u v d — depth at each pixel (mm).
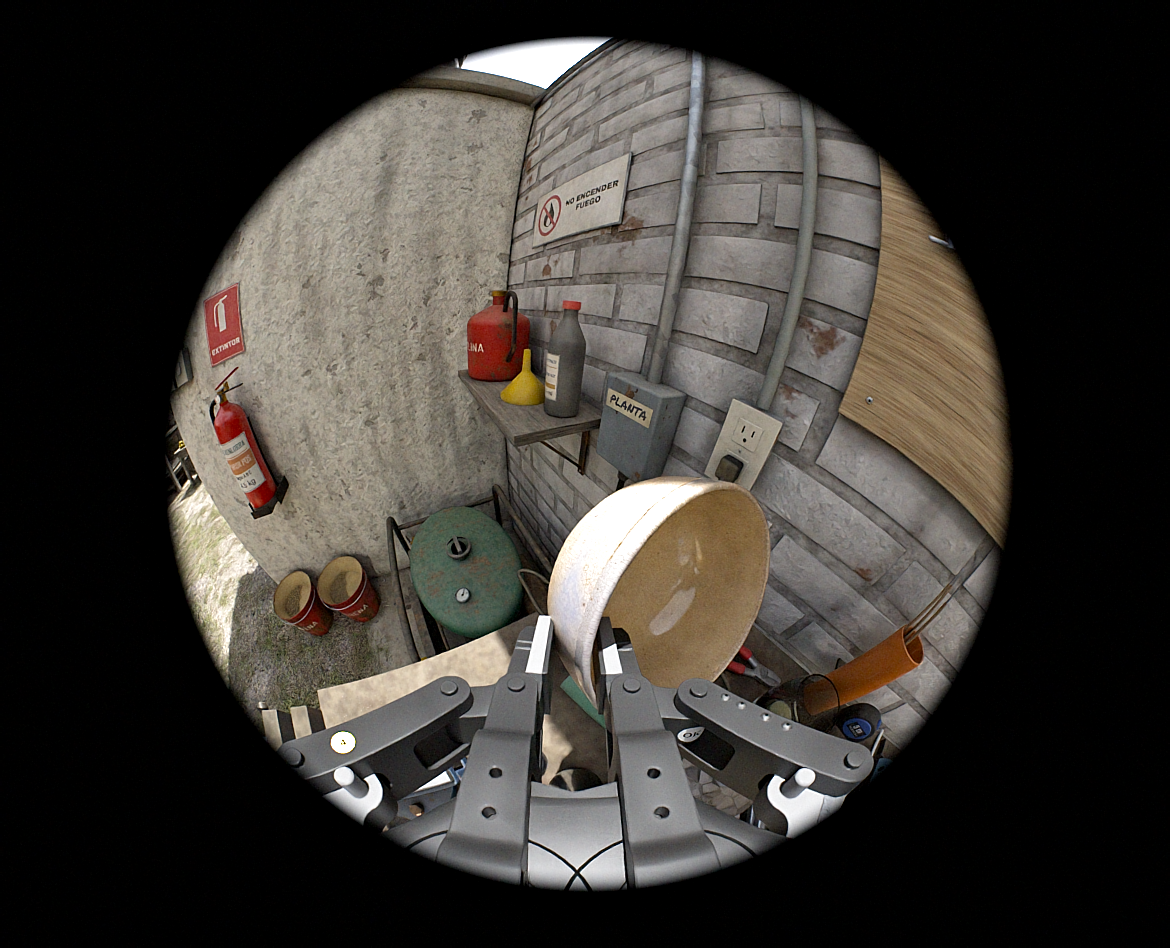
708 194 216
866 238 96
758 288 237
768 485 304
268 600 571
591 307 492
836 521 226
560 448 761
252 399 346
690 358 355
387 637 785
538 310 672
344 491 747
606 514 98
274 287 256
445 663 240
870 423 163
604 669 63
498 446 1152
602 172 319
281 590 541
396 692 183
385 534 960
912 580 128
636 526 80
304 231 230
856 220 93
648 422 368
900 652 90
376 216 368
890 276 90
